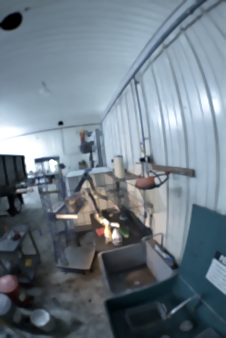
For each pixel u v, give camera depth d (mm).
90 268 1947
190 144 798
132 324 586
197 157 757
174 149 975
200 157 732
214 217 578
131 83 1425
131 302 757
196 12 262
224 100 462
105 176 2571
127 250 1379
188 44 483
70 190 2421
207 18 235
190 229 761
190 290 647
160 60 820
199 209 692
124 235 1580
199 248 663
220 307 360
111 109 2484
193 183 825
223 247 490
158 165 1177
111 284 1171
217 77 442
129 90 1542
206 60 448
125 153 2058
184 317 538
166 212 1166
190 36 443
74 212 1816
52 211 1819
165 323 537
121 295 740
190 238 754
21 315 806
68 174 2870
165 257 1053
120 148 2284
